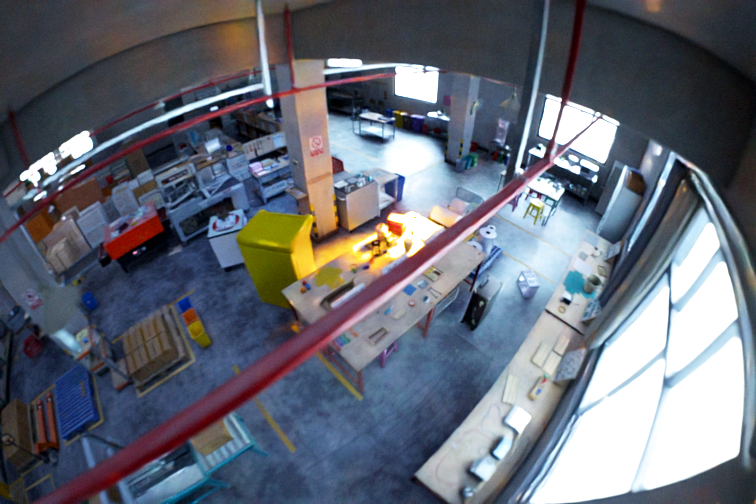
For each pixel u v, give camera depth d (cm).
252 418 290.5
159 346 311.9
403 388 328.1
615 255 385.9
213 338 371.0
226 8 158.2
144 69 195.4
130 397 279.3
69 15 32.8
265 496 221.0
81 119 167.0
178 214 481.6
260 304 421.4
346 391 325.0
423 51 191.5
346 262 376.9
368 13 201.0
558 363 259.8
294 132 390.0
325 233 526.0
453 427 288.3
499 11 132.5
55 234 380.3
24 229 218.9
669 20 49.9
